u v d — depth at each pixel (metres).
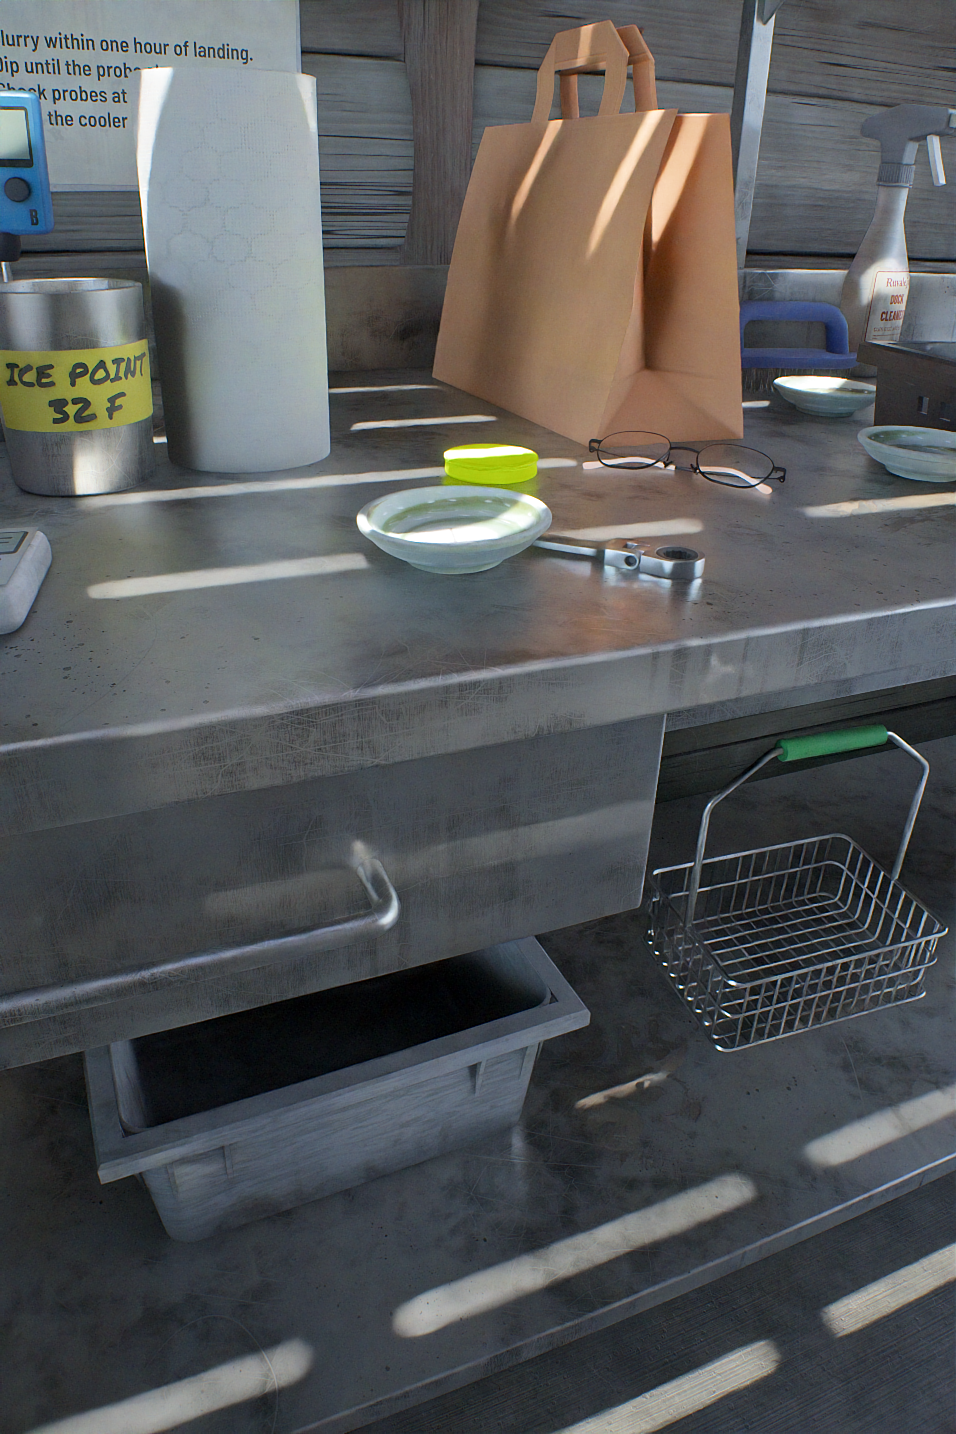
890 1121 0.922
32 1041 0.409
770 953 1.121
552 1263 0.790
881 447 0.652
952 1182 1.139
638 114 0.662
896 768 1.507
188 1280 0.766
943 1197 1.121
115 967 0.409
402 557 0.460
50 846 0.372
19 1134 0.880
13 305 0.515
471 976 0.989
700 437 0.745
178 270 0.572
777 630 0.430
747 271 1.100
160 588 0.447
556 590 0.458
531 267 0.786
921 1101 0.943
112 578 0.457
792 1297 1.013
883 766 1.511
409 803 0.430
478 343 0.871
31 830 0.336
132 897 0.396
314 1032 0.998
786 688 0.449
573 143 0.735
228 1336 0.727
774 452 0.722
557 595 0.453
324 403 0.651
